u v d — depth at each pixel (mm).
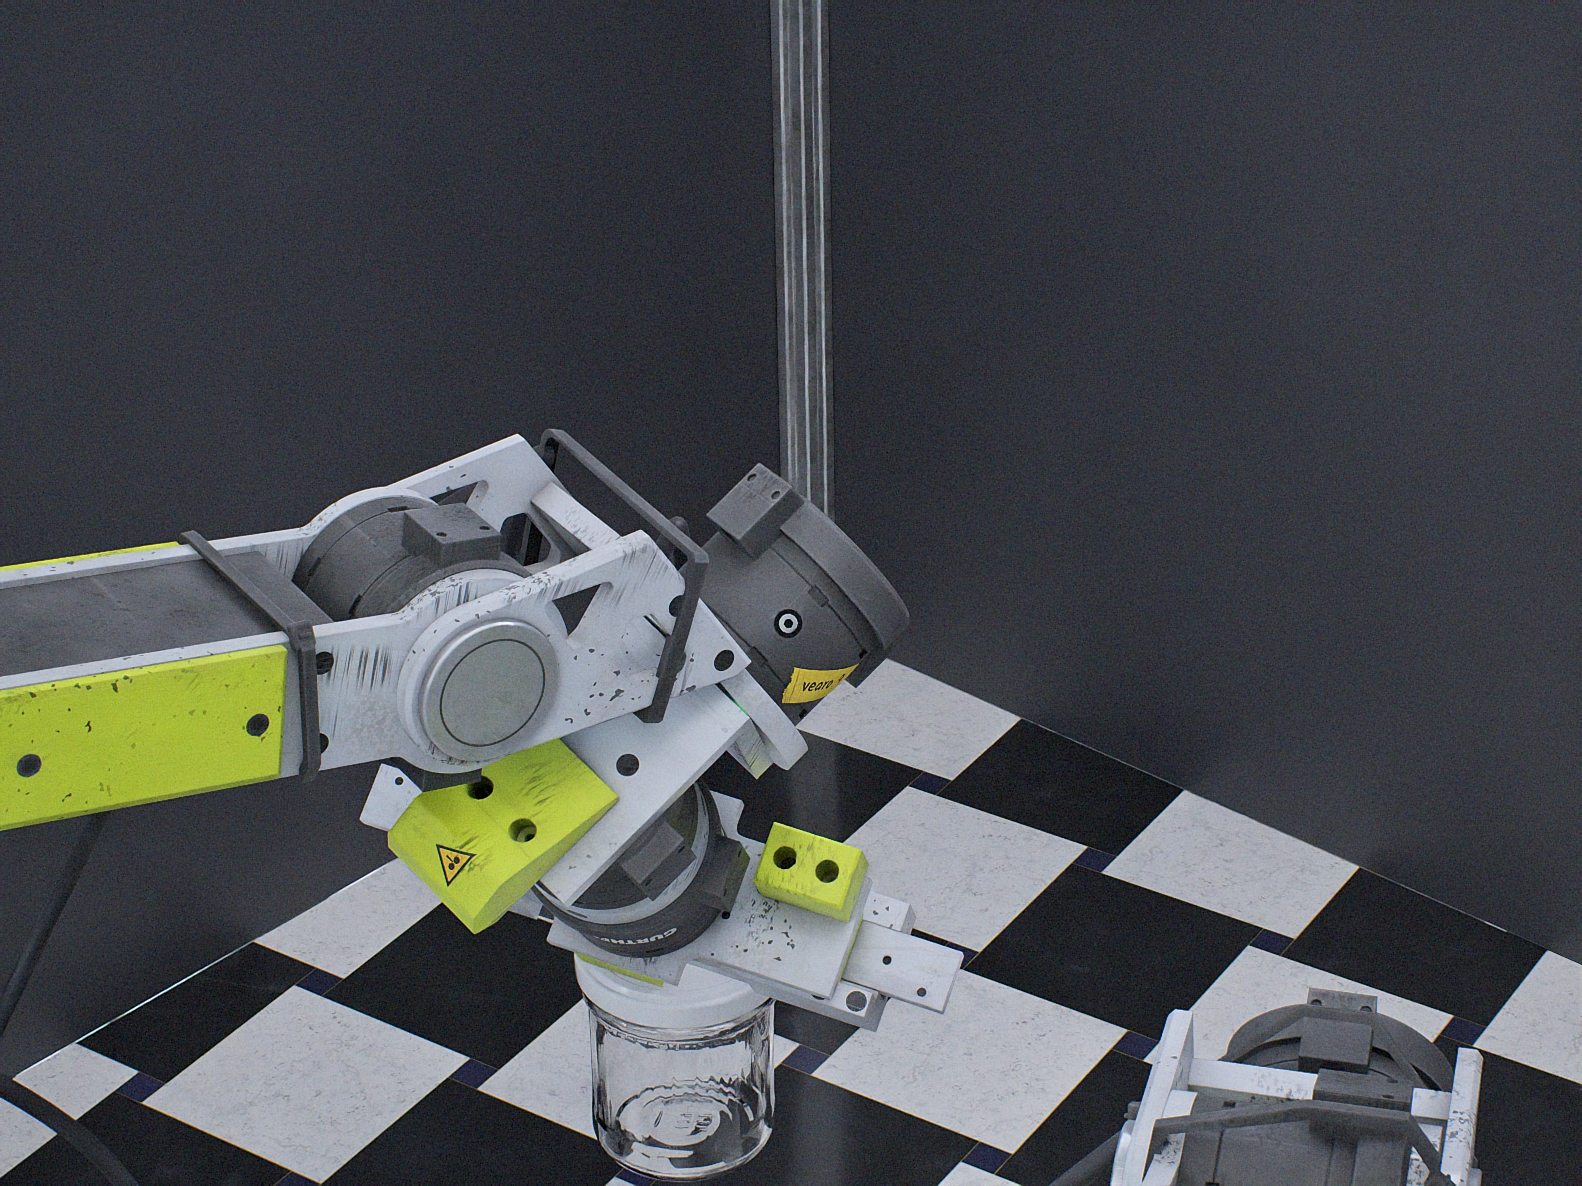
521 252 1504
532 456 977
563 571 911
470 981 1490
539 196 1501
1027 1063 1432
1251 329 1476
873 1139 1390
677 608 936
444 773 934
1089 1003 1468
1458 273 1389
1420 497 1447
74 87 1291
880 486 1677
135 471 1377
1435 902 1528
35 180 1291
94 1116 1413
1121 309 1523
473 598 905
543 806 954
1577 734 1438
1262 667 1548
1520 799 1473
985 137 1540
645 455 1613
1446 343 1407
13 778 843
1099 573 1596
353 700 897
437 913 1536
